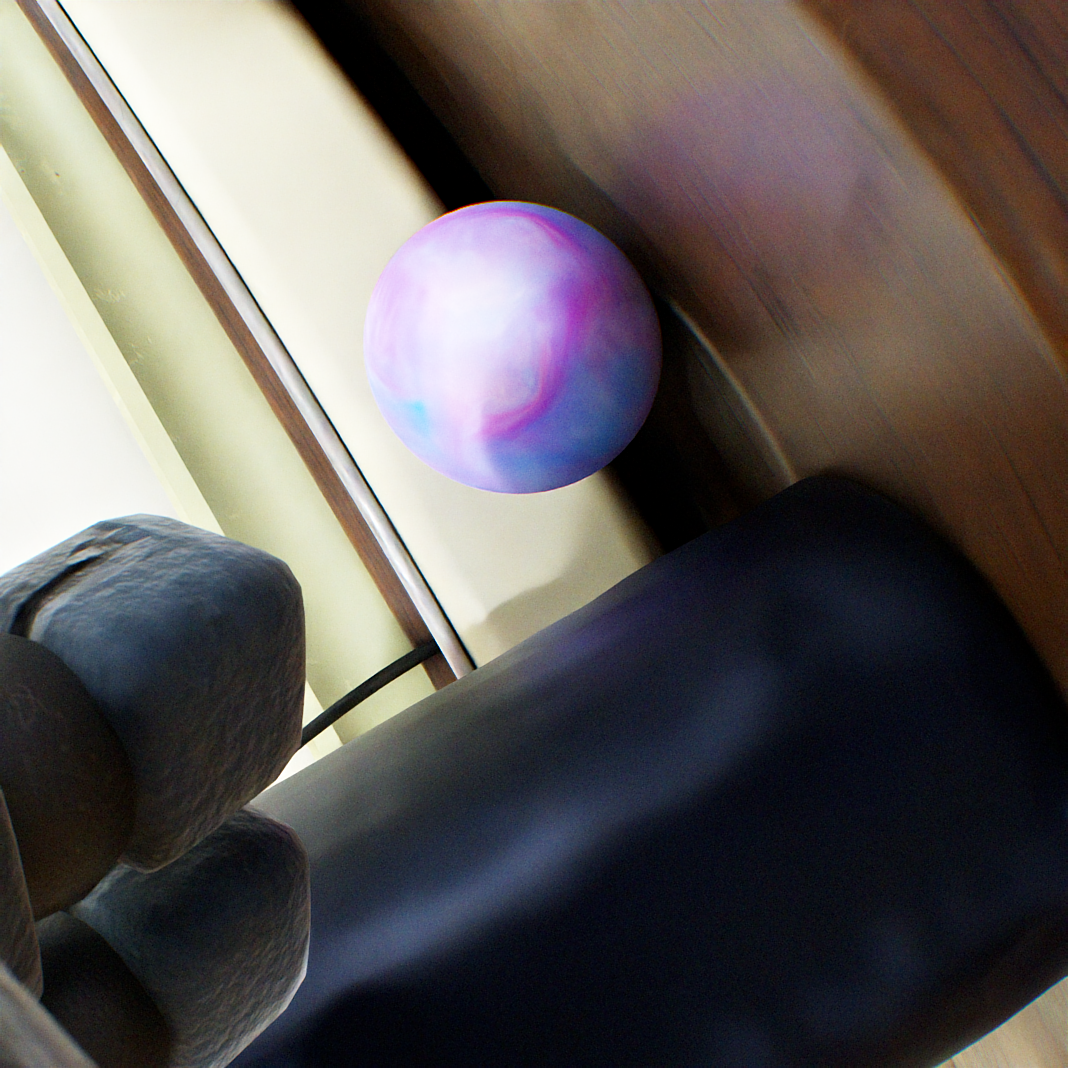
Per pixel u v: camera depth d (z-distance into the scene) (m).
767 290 0.101
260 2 0.172
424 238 0.132
